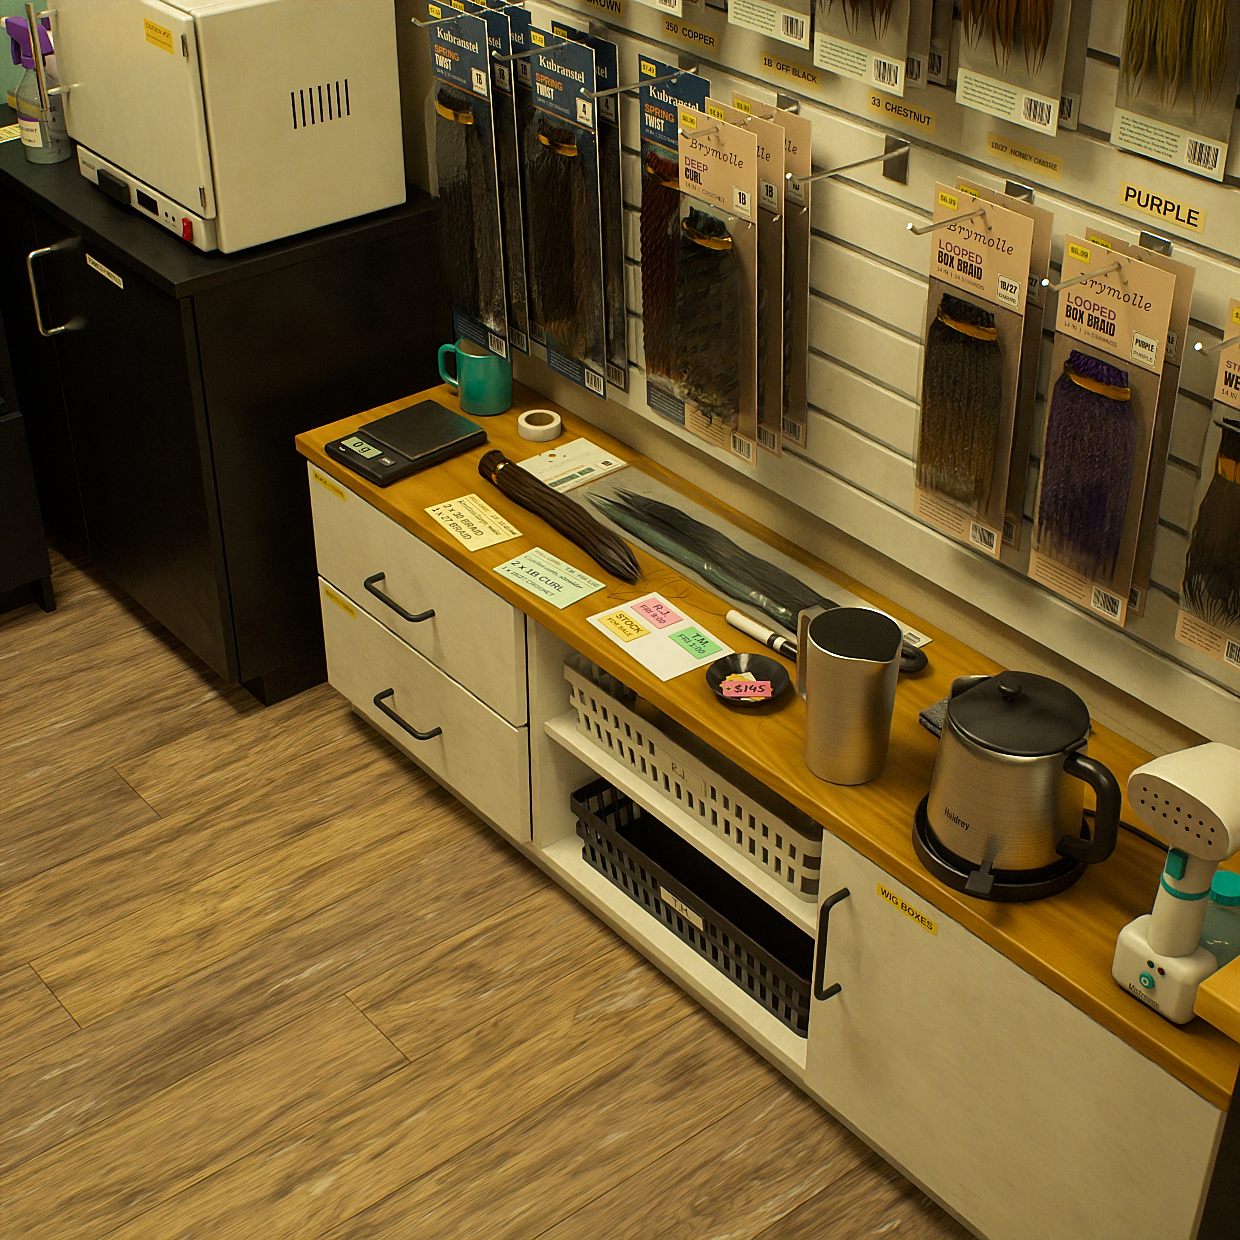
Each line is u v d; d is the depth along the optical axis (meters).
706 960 2.512
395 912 2.705
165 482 2.938
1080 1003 1.886
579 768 2.669
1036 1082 1.986
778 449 2.406
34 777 2.952
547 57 2.472
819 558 2.522
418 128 2.912
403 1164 2.340
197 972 2.608
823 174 2.077
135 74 2.663
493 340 2.769
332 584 2.885
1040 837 1.954
